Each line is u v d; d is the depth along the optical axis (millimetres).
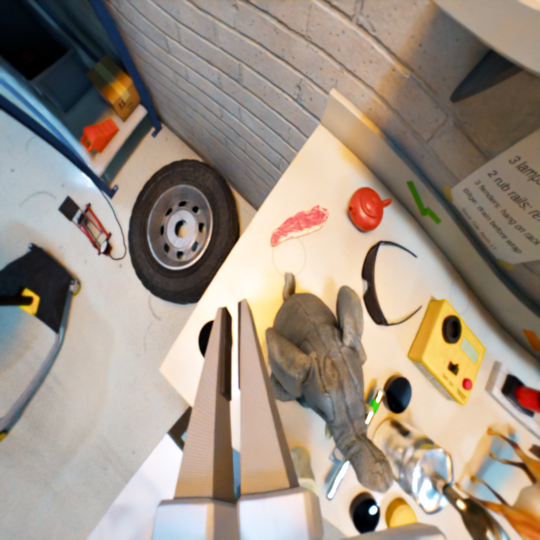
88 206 1378
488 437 500
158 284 1189
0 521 1118
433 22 279
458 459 487
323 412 306
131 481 436
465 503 264
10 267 1158
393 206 570
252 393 75
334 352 308
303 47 463
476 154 352
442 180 448
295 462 421
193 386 474
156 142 1507
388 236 556
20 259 1184
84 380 1235
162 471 447
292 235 528
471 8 152
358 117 486
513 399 481
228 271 516
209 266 1224
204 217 1342
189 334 490
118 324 1313
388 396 475
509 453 499
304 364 311
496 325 549
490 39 155
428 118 380
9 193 1371
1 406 1183
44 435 1172
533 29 146
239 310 101
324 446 475
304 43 453
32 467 1149
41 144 1443
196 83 874
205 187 1289
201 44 664
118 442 1201
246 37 538
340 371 293
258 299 512
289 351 321
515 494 486
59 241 1349
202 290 1218
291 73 546
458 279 558
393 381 480
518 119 288
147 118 1532
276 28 464
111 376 1259
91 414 1209
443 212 478
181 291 1196
